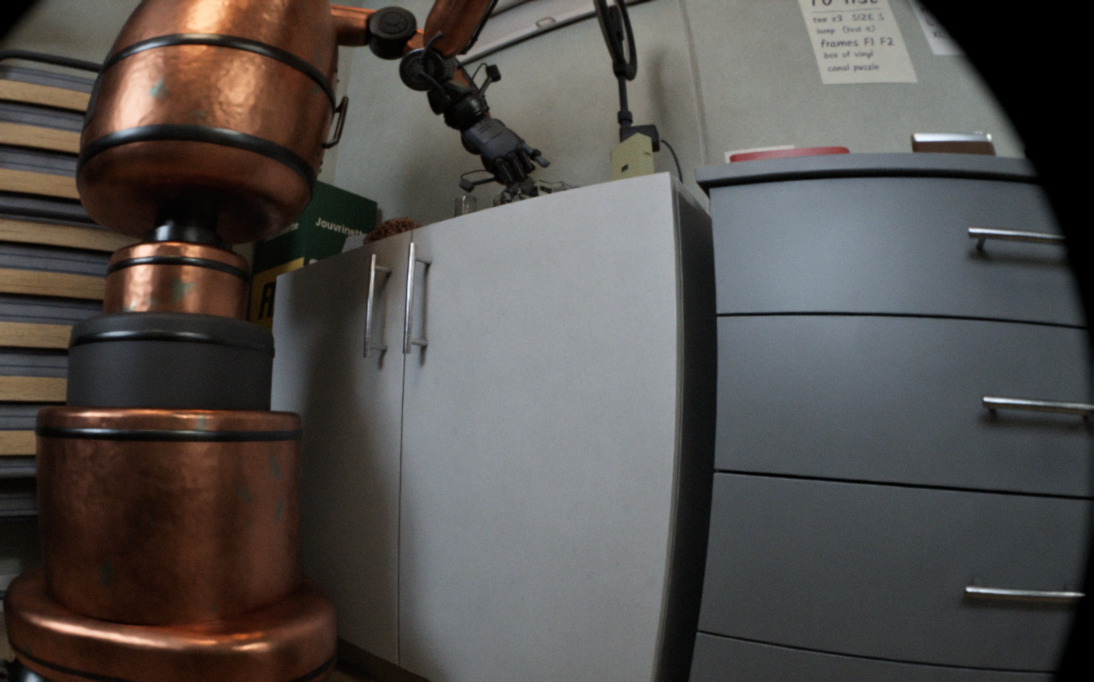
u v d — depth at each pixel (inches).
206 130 20.59
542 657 27.77
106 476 19.55
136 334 21.03
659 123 38.57
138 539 20.07
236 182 23.08
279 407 44.10
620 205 24.60
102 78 19.32
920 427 16.55
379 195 60.79
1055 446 12.20
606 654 25.37
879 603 17.50
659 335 23.67
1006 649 13.19
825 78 28.82
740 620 21.58
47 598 20.42
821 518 19.41
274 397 44.67
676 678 26.95
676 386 23.29
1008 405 12.79
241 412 23.11
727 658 21.86
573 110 43.75
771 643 20.81
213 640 20.43
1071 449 11.62
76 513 19.49
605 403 25.52
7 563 38.86
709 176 21.56
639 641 24.26
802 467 20.00
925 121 24.20
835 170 17.71
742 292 21.48
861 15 25.29
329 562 39.69
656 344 23.78
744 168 20.43
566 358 26.84
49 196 30.71
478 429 30.45
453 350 31.59
